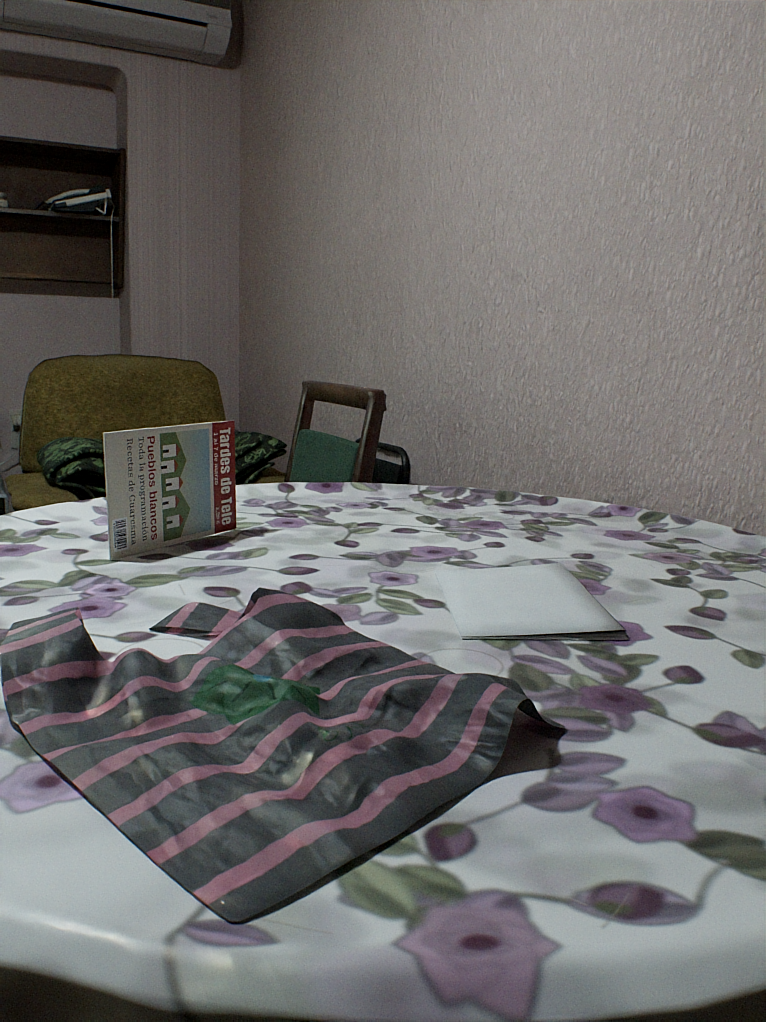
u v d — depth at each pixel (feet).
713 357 3.898
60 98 9.481
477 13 5.365
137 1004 0.942
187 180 9.651
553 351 4.955
